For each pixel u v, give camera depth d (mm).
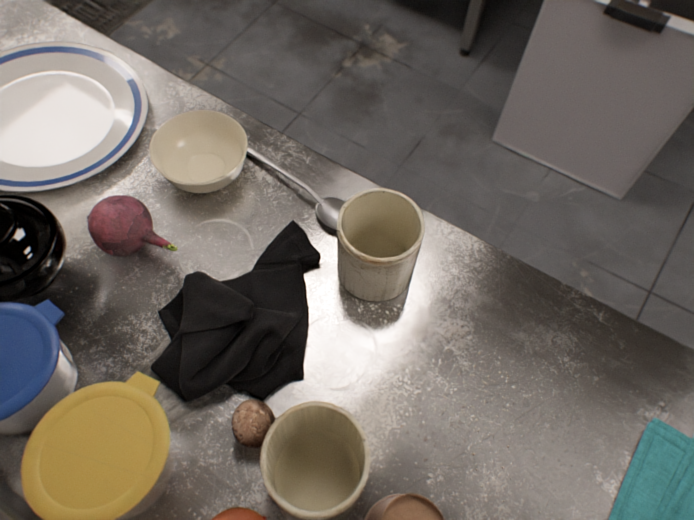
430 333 677
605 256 1751
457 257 728
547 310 693
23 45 876
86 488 520
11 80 856
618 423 630
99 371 653
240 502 588
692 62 1433
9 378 568
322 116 2019
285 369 639
